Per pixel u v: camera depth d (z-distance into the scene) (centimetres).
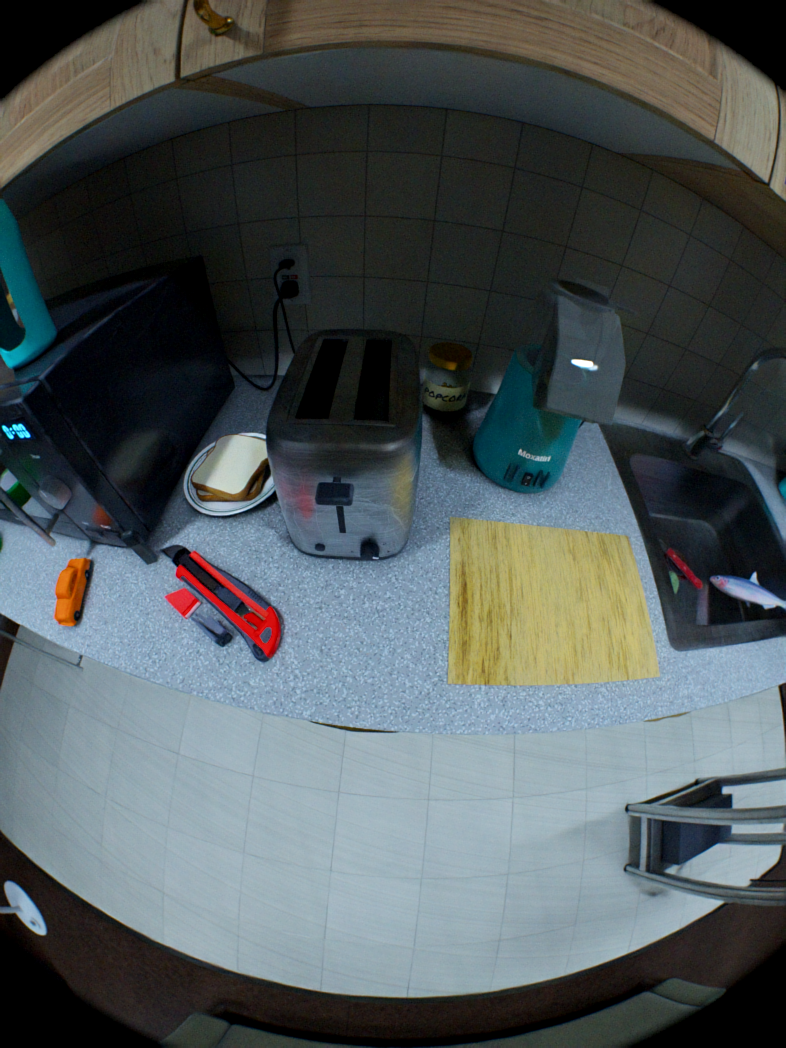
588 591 43.4
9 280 14.7
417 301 53.4
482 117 26.5
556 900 68.4
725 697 33.6
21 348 20.1
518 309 52.3
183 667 34.5
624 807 88.2
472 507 50.6
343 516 35.7
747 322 40.6
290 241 44.7
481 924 64.9
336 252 46.6
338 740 104.9
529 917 65.1
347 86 17.8
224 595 38.5
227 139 28.5
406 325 57.5
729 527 67.9
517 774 99.5
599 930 55.9
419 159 33.2
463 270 47.9
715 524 72.5
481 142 29.9
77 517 35.4
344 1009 37.1
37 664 99.4
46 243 33.9
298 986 43.3
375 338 41.2
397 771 99.9
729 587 58.1
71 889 43.3
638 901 60.9
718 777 78.5
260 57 8.4
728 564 66.7
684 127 8.7
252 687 34.4
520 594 42.8
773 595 47.7
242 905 63.9
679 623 40.6
